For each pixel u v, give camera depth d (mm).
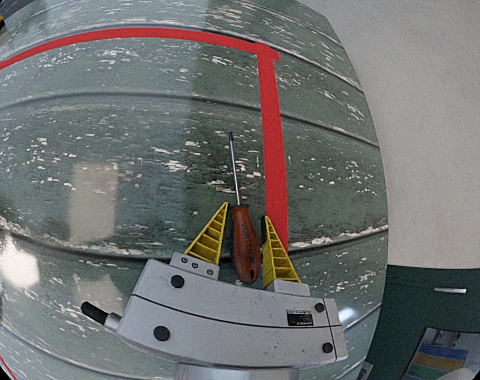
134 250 136
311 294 188
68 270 105
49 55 110
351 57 492
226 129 186
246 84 206
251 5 258
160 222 149
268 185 191
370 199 257
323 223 210
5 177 80
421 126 300
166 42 179
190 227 157
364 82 463
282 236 187
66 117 125
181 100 174
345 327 201
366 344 217
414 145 328
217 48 203
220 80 195
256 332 59
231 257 152
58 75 120
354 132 271
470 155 169
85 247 118
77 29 129
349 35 469
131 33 162
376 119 443
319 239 204
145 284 60
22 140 96
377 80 412
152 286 60
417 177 323
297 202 201
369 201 255
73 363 67
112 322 50
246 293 75
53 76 116
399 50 301
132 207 142
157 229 147
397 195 383
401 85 334
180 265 86
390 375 196
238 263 145
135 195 145
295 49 262
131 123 152
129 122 151
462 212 190
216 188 172
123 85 153
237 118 193
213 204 168
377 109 434
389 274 364
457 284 155
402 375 158
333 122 252
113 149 143
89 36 138
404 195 361
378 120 436
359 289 221
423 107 283
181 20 193
